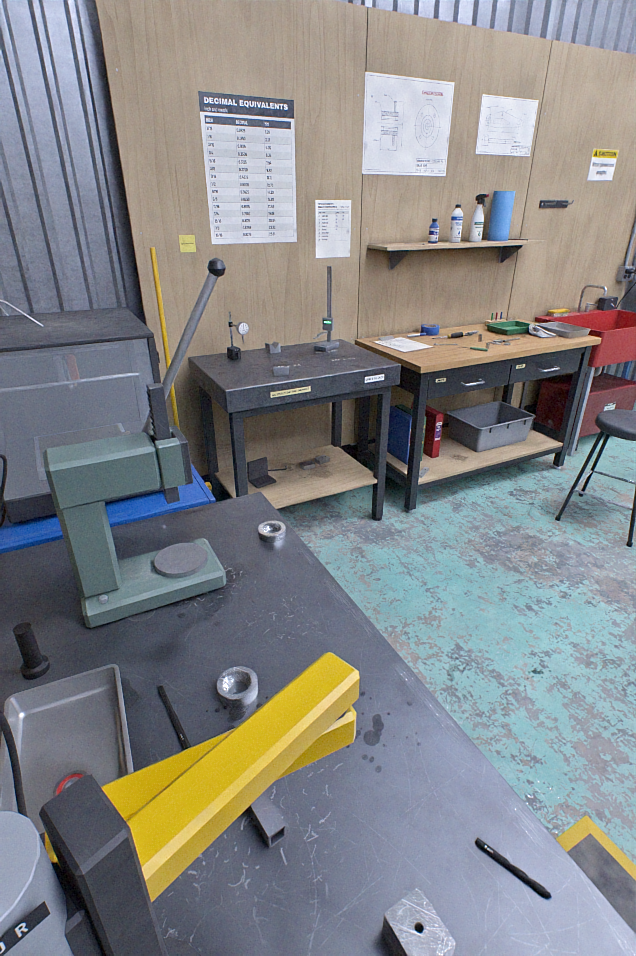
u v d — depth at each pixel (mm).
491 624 2299
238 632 1013
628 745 1793
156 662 947
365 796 736
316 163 2666
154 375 1408
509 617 2338
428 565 2668
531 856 671
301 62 2450
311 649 975
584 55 3129
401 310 3266
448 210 3130
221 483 2888
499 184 3221
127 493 966
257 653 966
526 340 3155
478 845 678
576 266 3809
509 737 1816
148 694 885
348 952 585
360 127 2694
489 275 3474
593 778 1690
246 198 2579
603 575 2605
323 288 2963
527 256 3558
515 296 3655
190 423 2924
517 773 1702
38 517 1425
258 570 1183
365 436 3413
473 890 637
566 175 3430
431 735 820
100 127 2334
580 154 3413
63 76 2208
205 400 2774
